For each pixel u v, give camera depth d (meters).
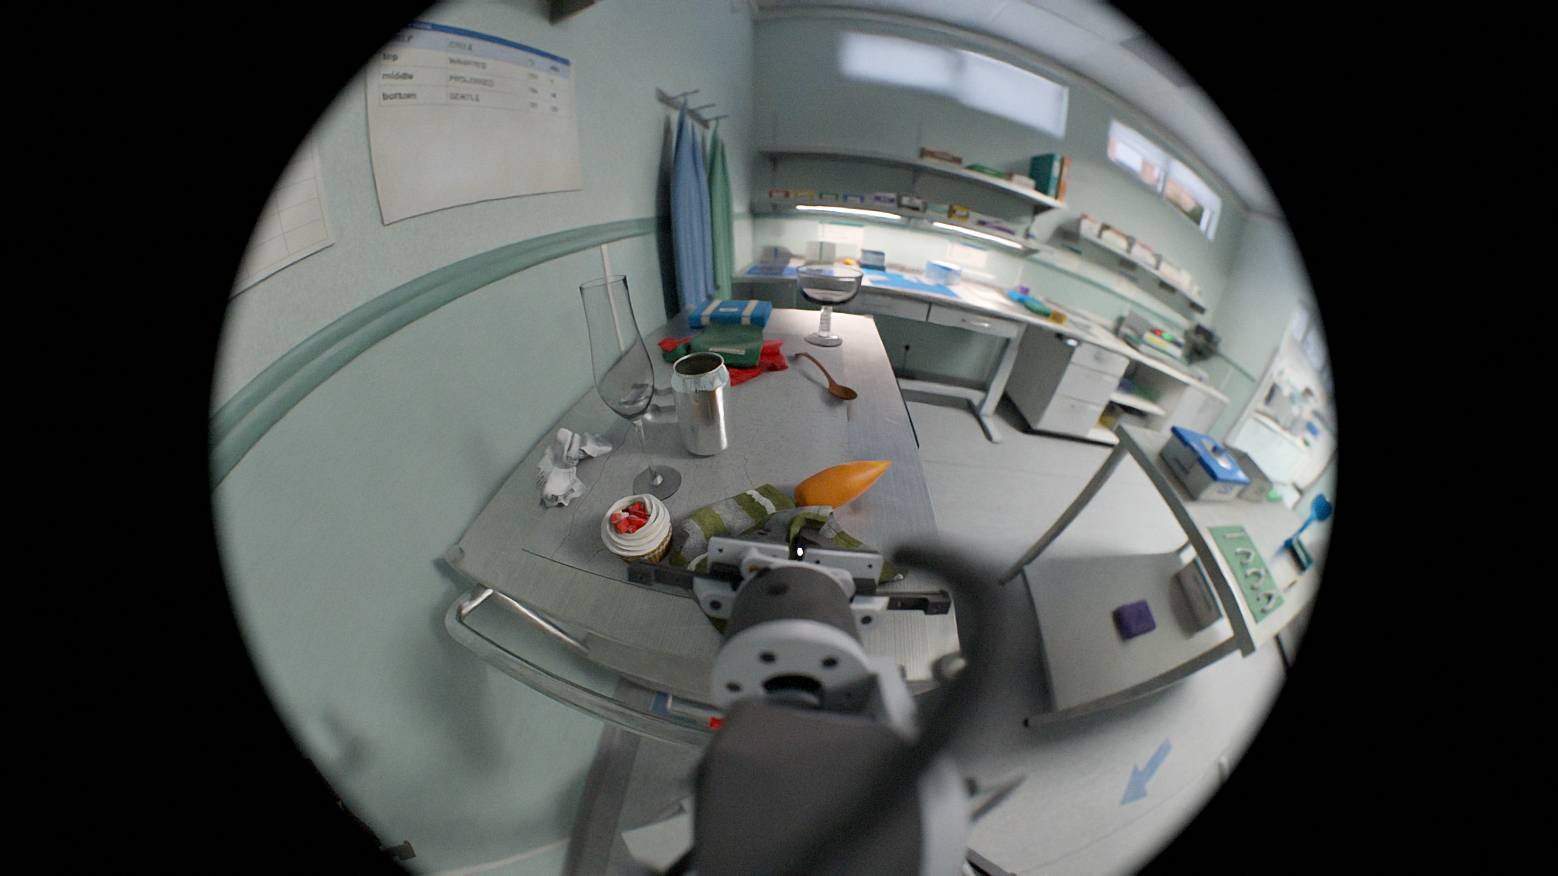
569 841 0.365
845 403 0.487
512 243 0.355
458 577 0.329
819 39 0.947
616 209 0.587
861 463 0.321
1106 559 0.962
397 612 0.214
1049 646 0.747
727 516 0.305
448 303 0.279
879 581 0.257
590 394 0.511
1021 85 0.847
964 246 1.720
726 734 0.051
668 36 0.435
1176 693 0.499
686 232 0.801
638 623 0.235
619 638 0.223
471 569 0.247
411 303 0.220
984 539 1.338
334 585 0.133
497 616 0.397
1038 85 0.801
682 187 0.714
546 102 0.272
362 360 0.175
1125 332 1.458
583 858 0.367
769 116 1.362
